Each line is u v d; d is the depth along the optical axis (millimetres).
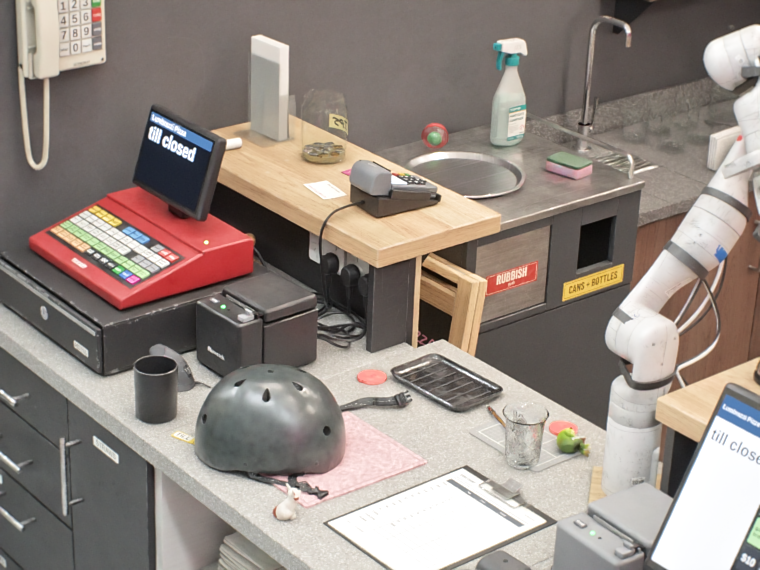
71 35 3592
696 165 4583
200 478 3041
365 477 3057
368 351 3501
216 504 3002
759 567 2352
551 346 4190
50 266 3546
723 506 2410
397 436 3200
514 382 3407
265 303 3341
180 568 3299
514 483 3029
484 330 4015
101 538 3403
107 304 3396
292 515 2927
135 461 3214
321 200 3596
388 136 4308
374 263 3399
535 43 4521
